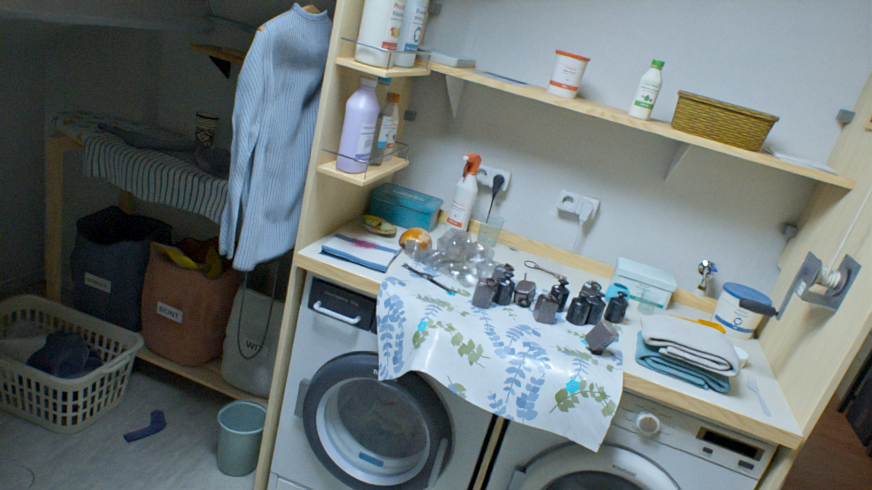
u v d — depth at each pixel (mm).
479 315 1496
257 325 2081
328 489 1855
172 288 2143
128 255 2198
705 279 1896
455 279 1669
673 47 1791
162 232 2305
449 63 1745
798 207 1818
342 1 1381
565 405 1341
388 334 1480
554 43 1883
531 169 2017
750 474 1446
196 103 2315
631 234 1983
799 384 1449
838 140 1727
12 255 2620
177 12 2028
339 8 1388
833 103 1715
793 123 1758
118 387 2127
